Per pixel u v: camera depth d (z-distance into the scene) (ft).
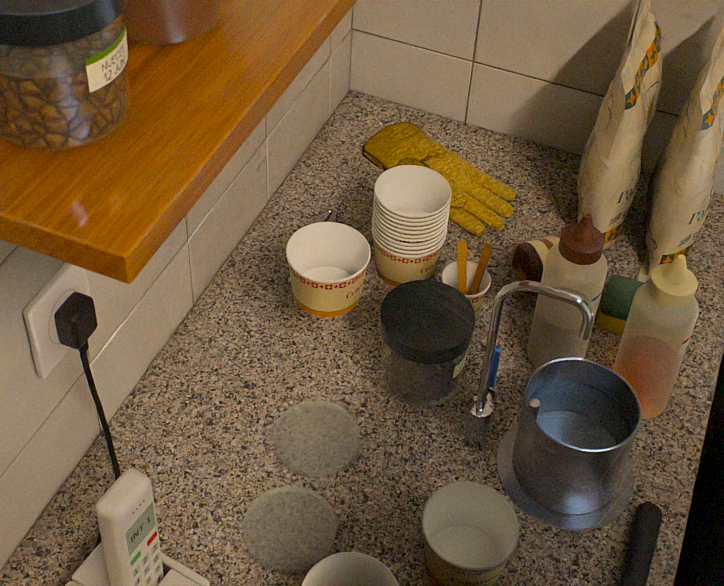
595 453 3.392
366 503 3.627
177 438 3.781
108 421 3.839
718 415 5.702
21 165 2.174
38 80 2.090
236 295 4.283
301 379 3.993
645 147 4.882
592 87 4.799
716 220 4.737
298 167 4.867
